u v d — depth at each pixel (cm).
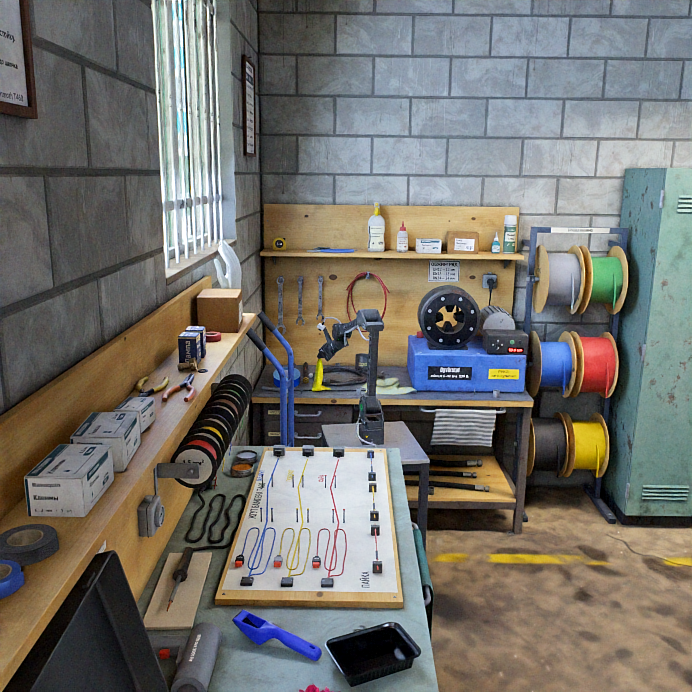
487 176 370.7
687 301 334.4
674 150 366.5
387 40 354.8
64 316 121.9
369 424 297.2
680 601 302.4
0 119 99.0
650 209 336.5
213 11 271.5
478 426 336.4
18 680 78.0
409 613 155.6
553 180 370.5
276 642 145.4
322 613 155.2
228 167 292.8
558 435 369.5
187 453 172.9
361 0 350.4
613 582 315.9
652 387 344.9
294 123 364.9
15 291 104.2
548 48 355.0
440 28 353.2
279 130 365.8
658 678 255.6
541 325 389.4
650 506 360.2
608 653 268.7
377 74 358.7
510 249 365.9
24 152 106.4
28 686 76.5
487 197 373.0
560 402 400.1
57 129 118.1
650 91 359.3
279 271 381.0
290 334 389.4
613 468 378.8
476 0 350.0
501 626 284.0
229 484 218.9
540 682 252.8
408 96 361.5
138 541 158.2
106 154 141.3
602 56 355.7
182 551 179.9
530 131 364.7
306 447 236.8
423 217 373.3
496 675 256.1
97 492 101.0
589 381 359.6
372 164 369.9
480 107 362.1
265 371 380.0
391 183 371.8
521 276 382.8
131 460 115.7
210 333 200.7
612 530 362.5
